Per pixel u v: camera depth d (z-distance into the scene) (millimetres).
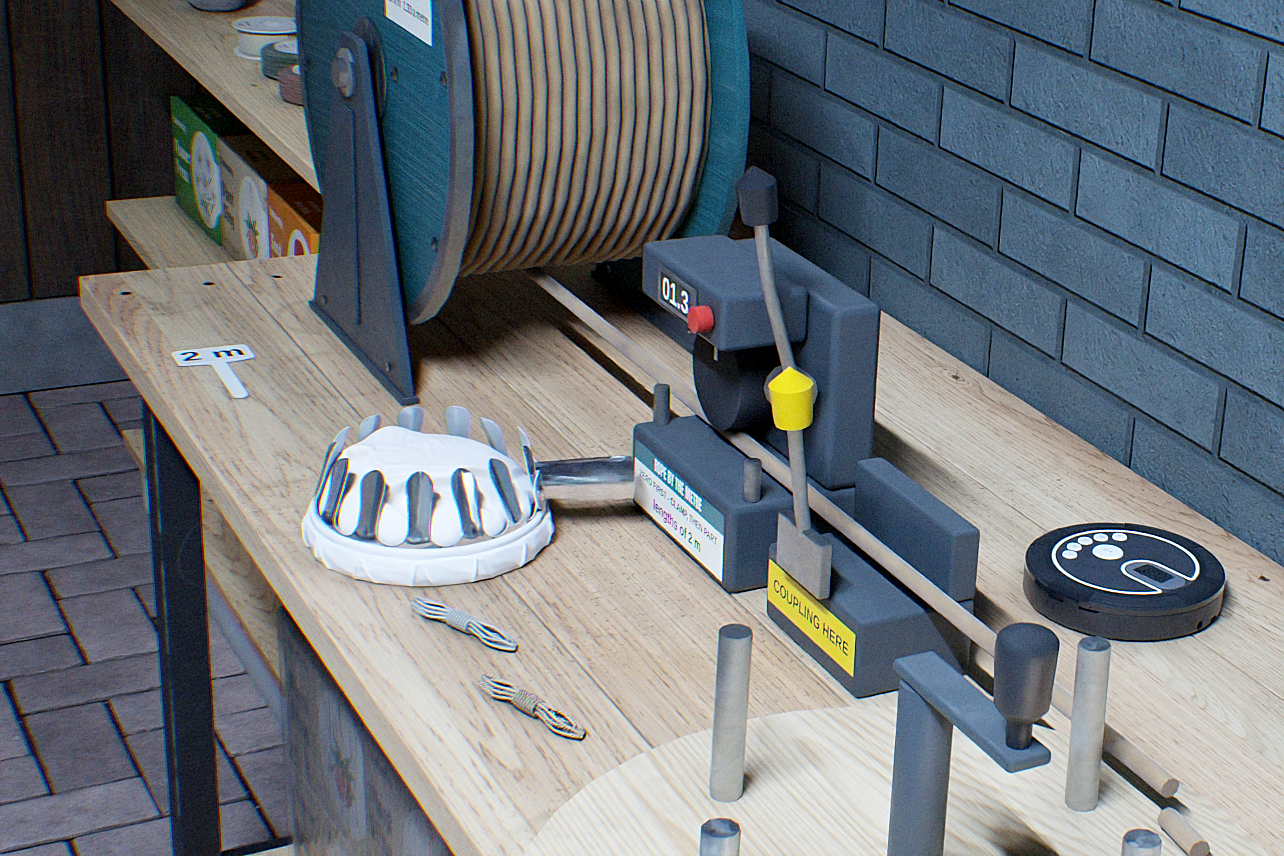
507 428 1776
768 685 1418
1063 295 1860
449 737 1328
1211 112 1657
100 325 1968
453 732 1333
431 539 1500
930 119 2004
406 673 1395
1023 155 1883
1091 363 1838
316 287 1983
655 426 1631
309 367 1864
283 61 2565
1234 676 1481
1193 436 1732
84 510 3404
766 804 1193
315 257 2129
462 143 1664
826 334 1510
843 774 1228
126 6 2920
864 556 1479
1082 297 1836
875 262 2127
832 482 1543
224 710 2887
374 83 1809
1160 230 1732
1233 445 1690
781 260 1587
